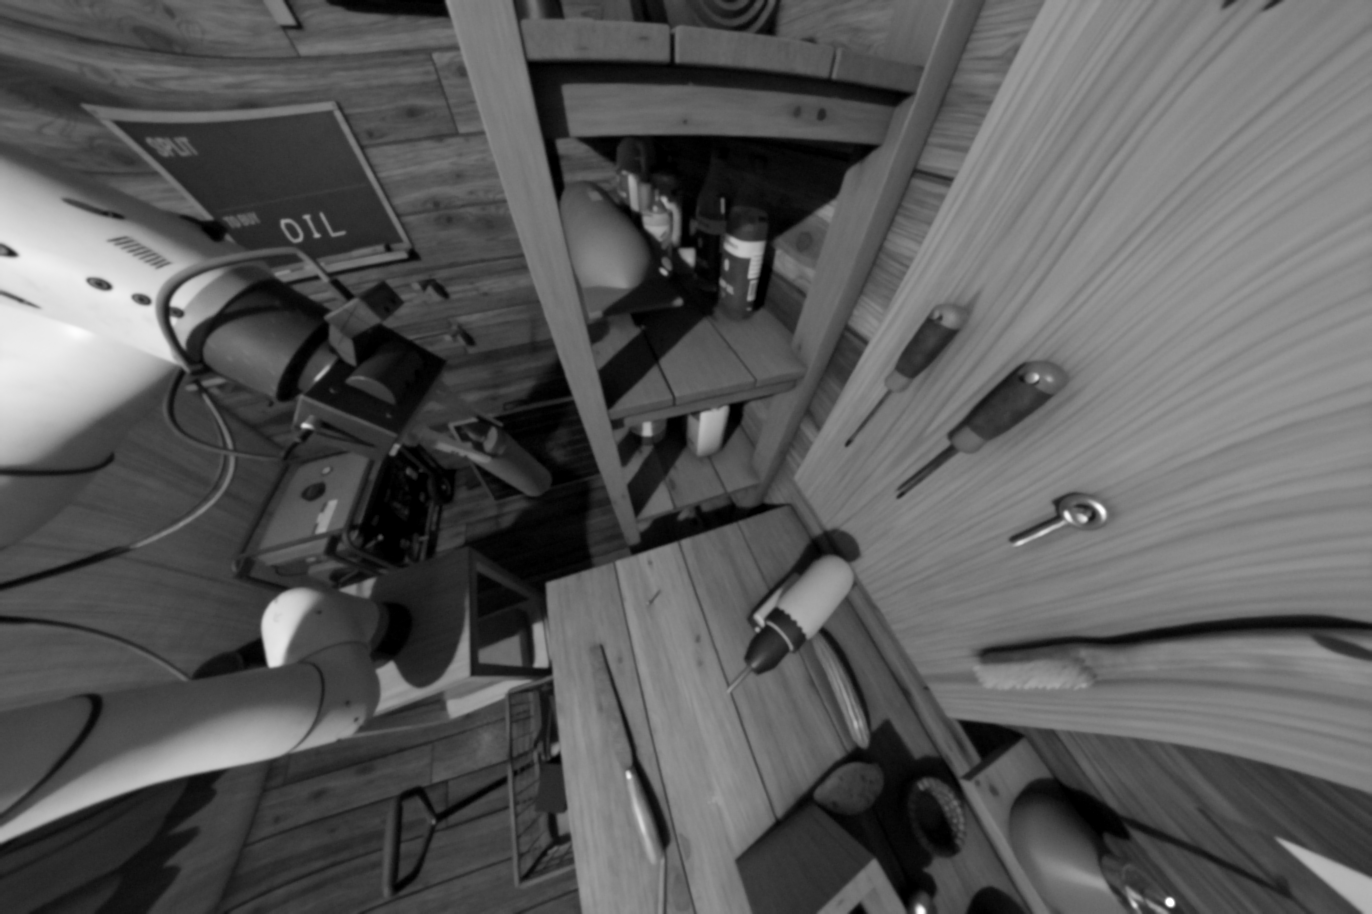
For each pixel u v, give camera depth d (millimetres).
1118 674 212
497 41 151
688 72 201
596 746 447
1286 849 183
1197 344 149
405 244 963
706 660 526
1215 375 146
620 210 588
